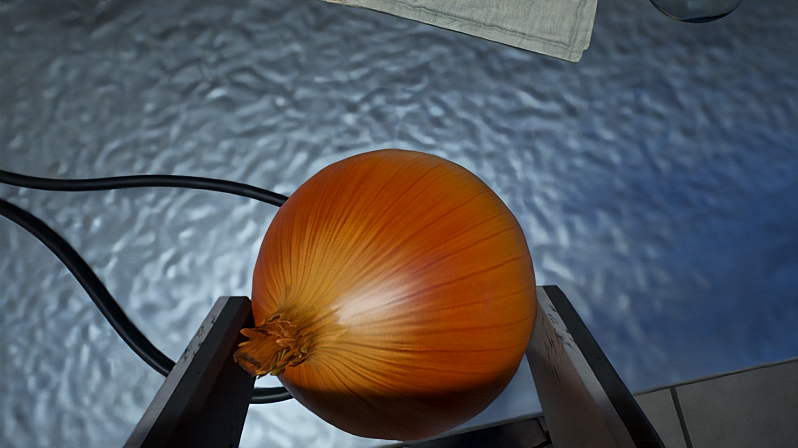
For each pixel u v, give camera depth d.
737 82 0.284
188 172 0.289
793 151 0.276
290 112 0.292
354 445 0.260
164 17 0.306
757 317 0.263
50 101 0.300
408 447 0.869
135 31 0.305
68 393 0.271
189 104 0.296
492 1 0.296
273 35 0.301
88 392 0.270
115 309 0.272
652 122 0.282
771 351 0.259
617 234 0.273
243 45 0.301
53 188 0.284
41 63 0.304
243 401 0.114
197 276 0.278
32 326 0.278
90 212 0.287
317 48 0.298
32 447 0.267
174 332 0.274
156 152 0.292
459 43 0.295
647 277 0.268
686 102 0.284
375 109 0.291
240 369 0.112
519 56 0.292
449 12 0.296
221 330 0.109
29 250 0.285
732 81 0.284
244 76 0.297
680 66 0.287
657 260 0.270
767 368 1.066
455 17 0.296
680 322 0.264
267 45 0.300
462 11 0.296
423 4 0.298
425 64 0.294
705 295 0.266
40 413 0.270
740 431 1.048
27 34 0.308
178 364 0.099
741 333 0.262
